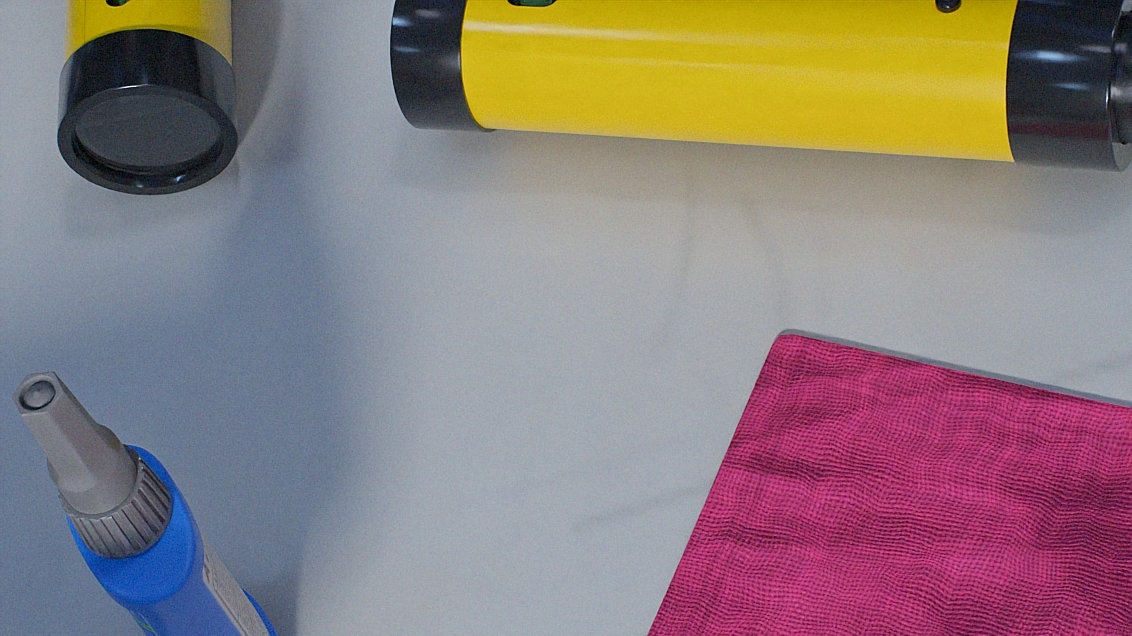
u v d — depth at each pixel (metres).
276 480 0.715
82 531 0.632
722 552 0.676
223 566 0.664
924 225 0.709
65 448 0.610
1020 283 0.695
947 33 0.686
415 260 0.738
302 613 0.695
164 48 0.741
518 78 0.720
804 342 0.699
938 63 0.686
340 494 0.709
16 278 0.765
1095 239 0.696
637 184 0.734
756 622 0.665
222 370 0.735
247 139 0.770
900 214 0.712
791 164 0.726
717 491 0.684
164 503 0.635
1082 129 0.679
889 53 0.690
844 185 0.720
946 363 0.689
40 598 0.714
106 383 0.741
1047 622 0.648
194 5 0.754
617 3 0.712
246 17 0.791
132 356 0.744
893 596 0.660
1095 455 0.666
